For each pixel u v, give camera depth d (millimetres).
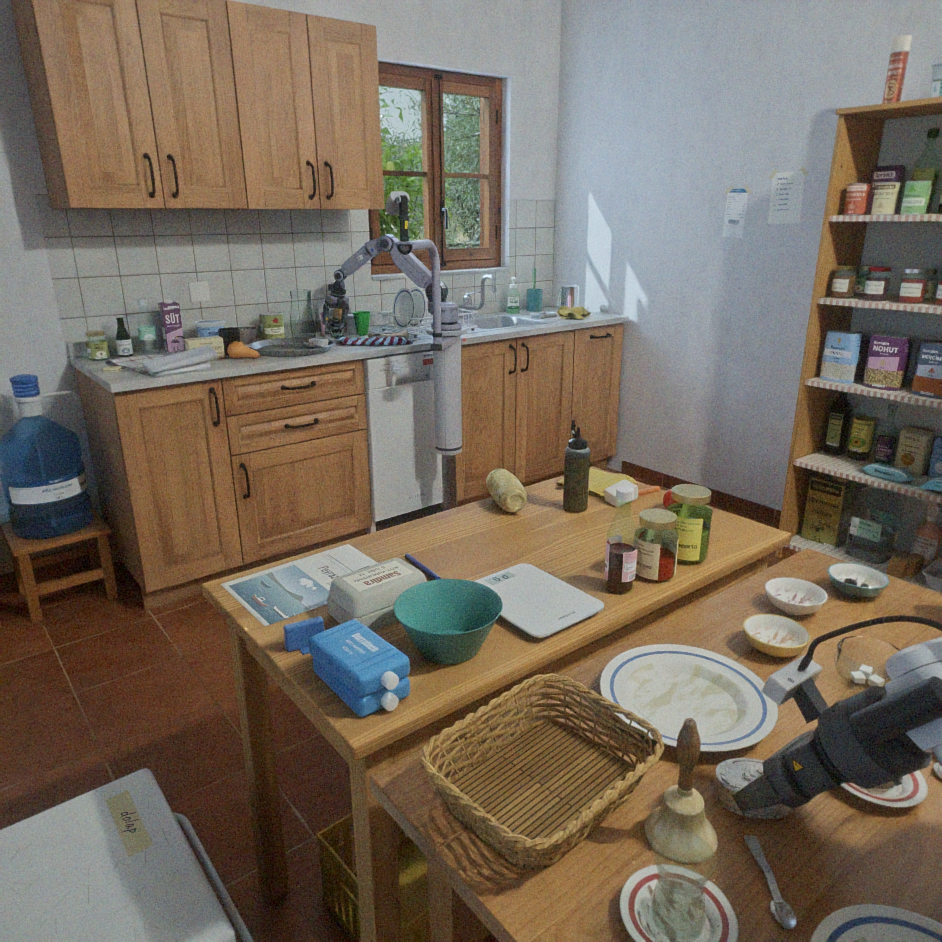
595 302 4171
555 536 1616
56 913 1197
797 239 3199
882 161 2861
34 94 2553
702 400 3744
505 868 825
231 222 3159
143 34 2510
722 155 3393
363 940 1190
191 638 2632
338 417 3057
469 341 3341
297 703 1258
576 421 3976
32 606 2726
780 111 3148
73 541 2745
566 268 4293
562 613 1271
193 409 2678
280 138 2875
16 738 2144
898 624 1306
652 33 3550
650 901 780
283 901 1630
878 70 2832
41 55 2368
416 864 1707
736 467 3668
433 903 1006
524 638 1230
